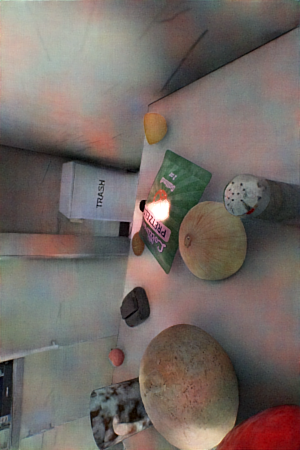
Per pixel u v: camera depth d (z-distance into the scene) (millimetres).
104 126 752
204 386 215
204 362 227
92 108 595
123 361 515
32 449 1570
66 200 1540
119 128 750
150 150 450
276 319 226
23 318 1276
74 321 1430
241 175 171
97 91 485
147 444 416
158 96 468
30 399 1488
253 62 260
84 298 1431
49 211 1832
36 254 1303
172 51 318
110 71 395
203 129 325
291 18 237
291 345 213
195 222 246
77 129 845
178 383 220
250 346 249
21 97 588
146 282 443
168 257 345
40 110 676
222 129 295
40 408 1536
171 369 230
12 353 1286
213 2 231
